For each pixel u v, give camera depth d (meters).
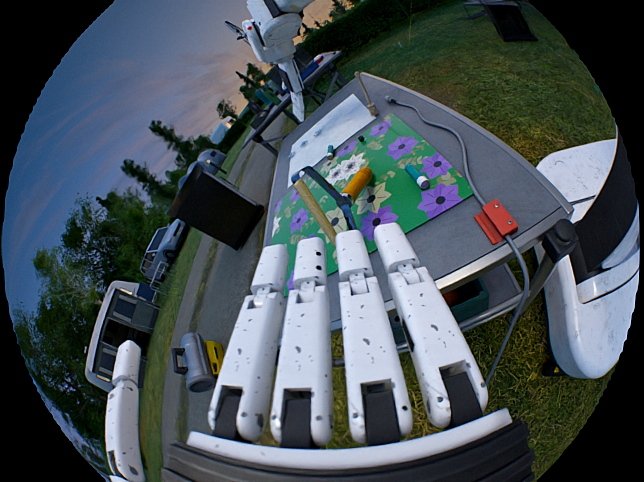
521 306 0.147
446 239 0.200
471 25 1.253
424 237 0.220
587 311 0.143
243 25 0.266
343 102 0.613
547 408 0.240
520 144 0.635
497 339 0.483
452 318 0.051
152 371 3.745
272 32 0.251
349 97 0.602
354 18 2.777
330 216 0.356
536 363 0.352
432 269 0.197
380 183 0.306
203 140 40.349
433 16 2.148
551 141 0.505
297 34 0.309
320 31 3.013
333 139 0.507
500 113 0.759
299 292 0.077
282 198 0.551
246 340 0.061
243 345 0.059
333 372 0.840
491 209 0.165
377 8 2.492
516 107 0.685
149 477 1.825
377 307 0.062
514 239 0.146
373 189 0.311
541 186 0.137
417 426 0.506
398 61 1.900
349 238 0.096
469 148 0.219
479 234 0.175
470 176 0.205
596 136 0.268
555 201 0.121
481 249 0.168
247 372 0.051
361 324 0.058
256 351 0.057
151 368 3.911
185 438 1.384
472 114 0.900
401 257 0.078
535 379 0.329
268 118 0.892
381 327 0.055
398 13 2.583
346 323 0.060
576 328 0.153
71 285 7.387
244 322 0.068
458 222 0.197
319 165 0.491
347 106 0.567
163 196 41.230
